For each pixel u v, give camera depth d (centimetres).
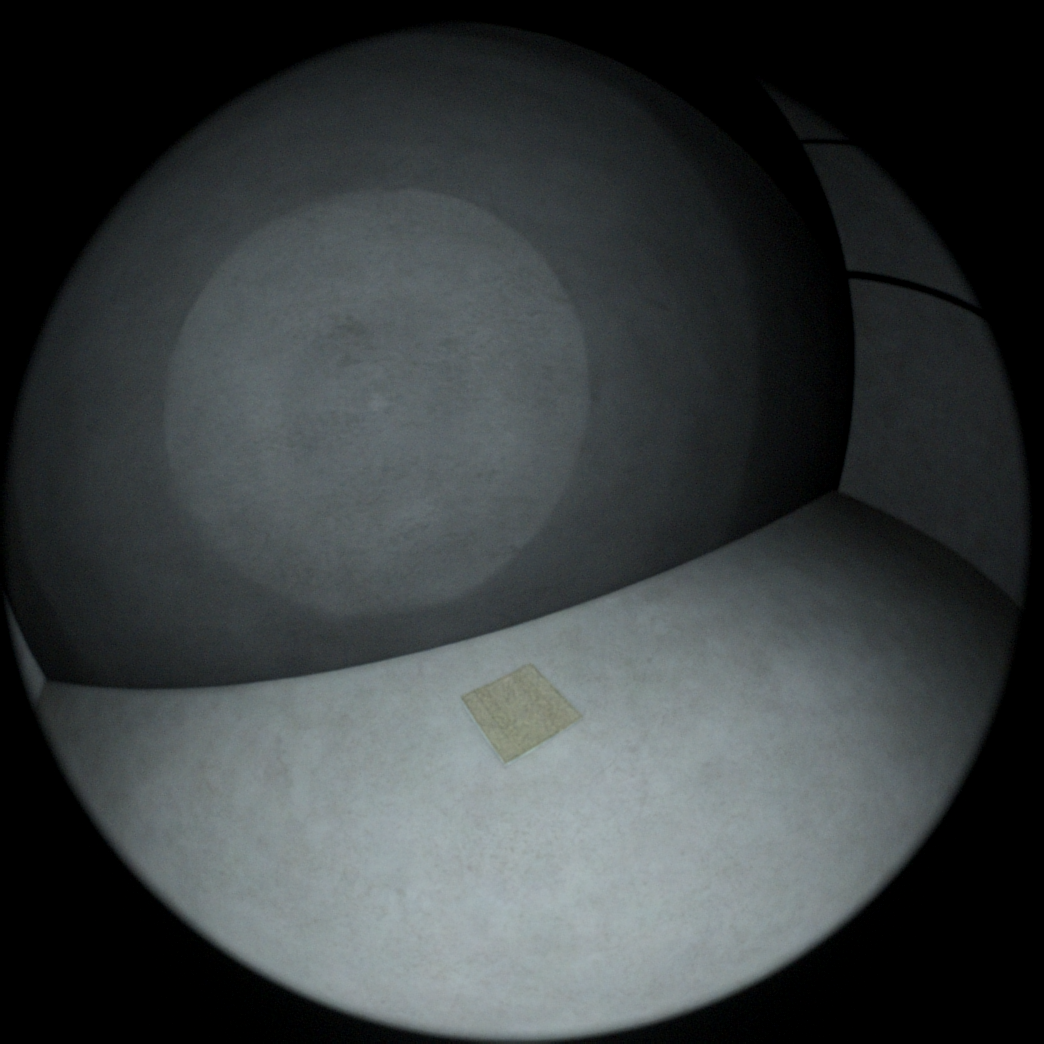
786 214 89.2
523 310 70.7
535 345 76.1
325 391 59.7
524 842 44.2
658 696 79.3
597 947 17.8
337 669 88.0
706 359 103.5
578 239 66.1
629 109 37.9
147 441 39.2
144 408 35.7
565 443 91.8
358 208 42.0
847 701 54.9
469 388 74.1
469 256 59.1
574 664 94.3
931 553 118.5
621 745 66.2
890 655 60.6
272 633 73.8
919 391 126.4
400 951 15.1
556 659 96.7
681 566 145.8
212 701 62.4
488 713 77.1
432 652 99.3
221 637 65.8
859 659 67.7
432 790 55.5
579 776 59.3
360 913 22.1
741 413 126.5
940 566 96.5
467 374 72.4
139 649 48.7
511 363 75.7
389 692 82.5
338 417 63.5
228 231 28.1
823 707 57.8
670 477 118.1
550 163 50.3
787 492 193.2
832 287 149.5
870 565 124.8
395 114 25.9
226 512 57.6
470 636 105.6
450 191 47.9
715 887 24.3
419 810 50.2
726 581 130.8
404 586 87.7
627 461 104.9
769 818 35.1
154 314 26.8
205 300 34.8
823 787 34.4
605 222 65.6
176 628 56.7
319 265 45.8
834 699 58.3
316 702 74.7
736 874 25.2
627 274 76.3
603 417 93.8
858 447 248.2
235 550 61.7
